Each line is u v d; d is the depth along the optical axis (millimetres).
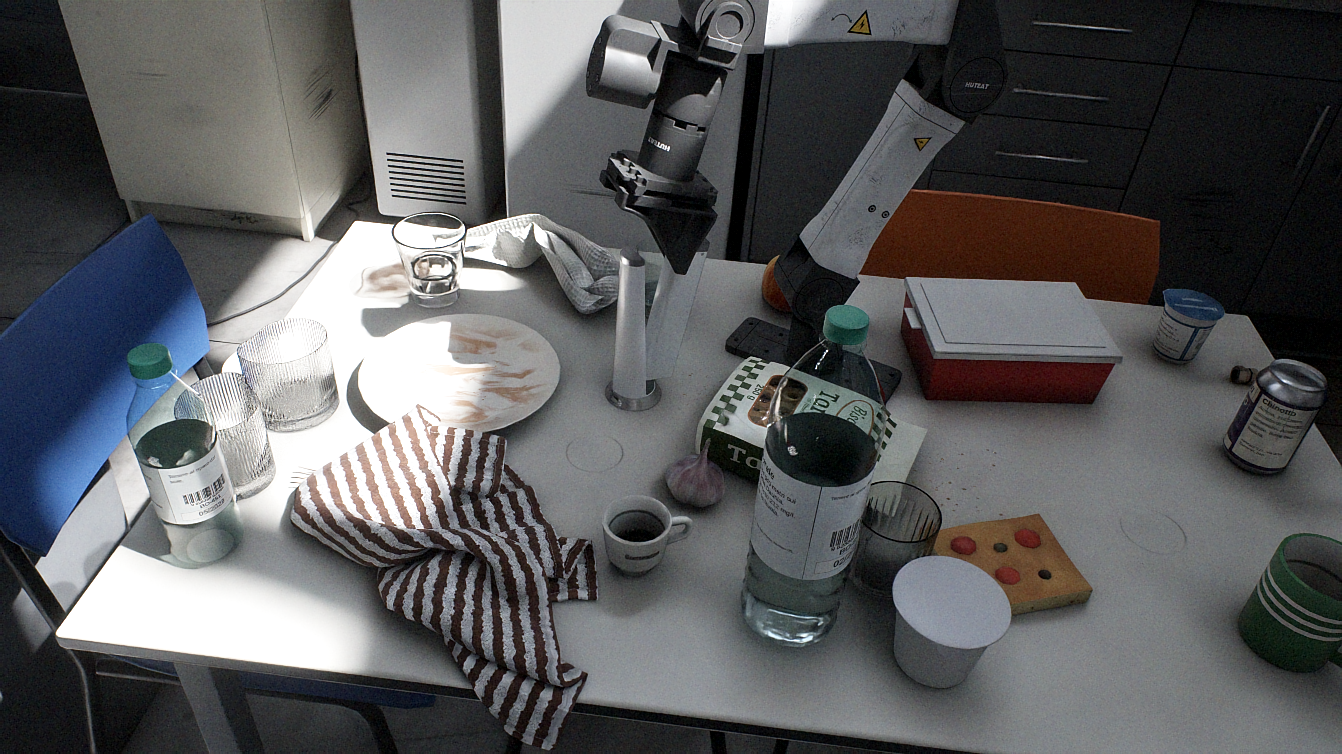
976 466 1047
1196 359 1226
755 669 832
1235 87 2113
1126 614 902
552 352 1120
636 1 2113
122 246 1187
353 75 2881
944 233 1431
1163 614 905
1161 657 867
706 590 895
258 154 2543
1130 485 1039
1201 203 2279
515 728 798
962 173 2295
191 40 2374
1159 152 2216
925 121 966
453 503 923
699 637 854
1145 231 1378
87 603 843
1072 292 1189
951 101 943
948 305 1148
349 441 1019
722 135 2276
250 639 825
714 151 2302
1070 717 814
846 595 900
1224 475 1060
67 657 1345
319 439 1019
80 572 1347
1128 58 2100
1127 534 982
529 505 948
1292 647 845
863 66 2167
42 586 1076
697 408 1094
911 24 906
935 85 942
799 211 2396
